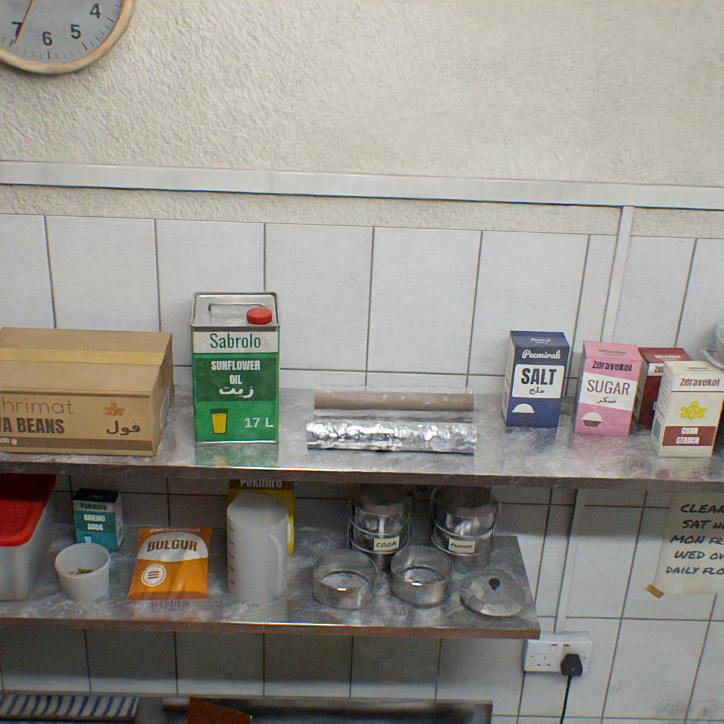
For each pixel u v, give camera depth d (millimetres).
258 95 1782
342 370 2020
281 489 2041
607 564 2238
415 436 1808
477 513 2016
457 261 1922
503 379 2034
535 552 2221
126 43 1740
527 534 2200
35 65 1711
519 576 2073
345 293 1948
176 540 2039
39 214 1871
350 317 1970
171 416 1912
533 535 2201
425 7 1721
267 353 1757
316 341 1991
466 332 1987
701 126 1816
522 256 1919
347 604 1947
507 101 1792
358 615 1946
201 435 1816
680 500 2165
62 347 1858
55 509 2156
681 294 1958
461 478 1780
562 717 2370
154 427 1773
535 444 1875
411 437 1807
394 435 1807
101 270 1921
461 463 1806
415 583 1956
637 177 1855
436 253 1915
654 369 1909
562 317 1976
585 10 1726
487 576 2036
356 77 1770
